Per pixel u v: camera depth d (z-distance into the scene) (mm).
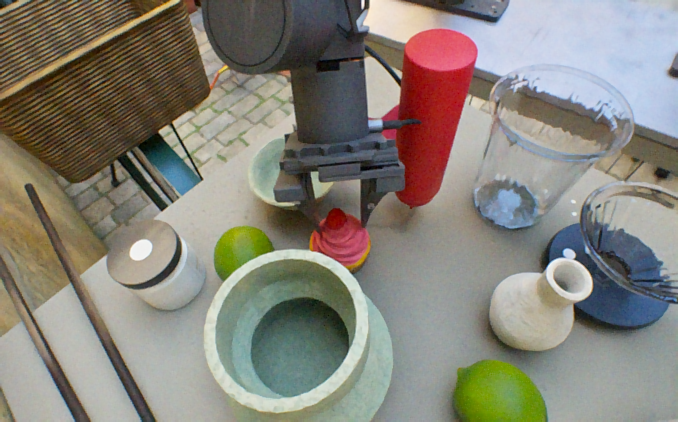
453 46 253
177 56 631
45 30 664
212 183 476
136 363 359
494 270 380
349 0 205
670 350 324
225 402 333
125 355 364
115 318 386
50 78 505
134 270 330
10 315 486
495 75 521
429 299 370
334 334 349
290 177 274
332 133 257
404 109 287
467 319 356
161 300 359
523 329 293
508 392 263
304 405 194
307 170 253
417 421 313
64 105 541
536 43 548
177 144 1742
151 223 357
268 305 283
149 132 684
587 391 313
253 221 438
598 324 342
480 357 336
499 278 375
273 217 439
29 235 787
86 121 581
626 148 481
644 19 561
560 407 308
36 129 531
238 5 178
